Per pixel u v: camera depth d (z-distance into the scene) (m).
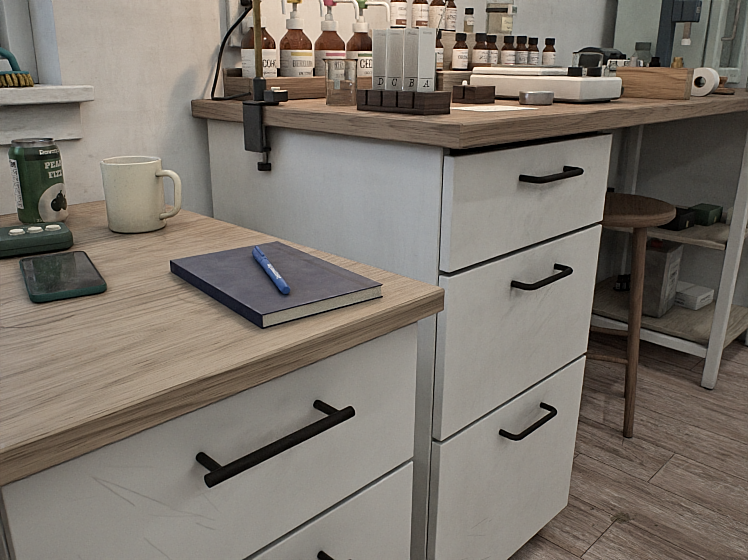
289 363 0.561
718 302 1.967
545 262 1.064
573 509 1.495
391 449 0.738
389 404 0.717
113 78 1.101
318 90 1.240
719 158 2.353
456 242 0.875
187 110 1.212
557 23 2.034
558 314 1.140
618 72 1.452
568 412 1.268
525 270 1.023
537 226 1.019
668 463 1.669
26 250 0.792
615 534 1.415
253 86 1.055
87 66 1.066
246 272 0.699
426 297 0.679
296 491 0.641
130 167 0.873
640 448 1.735
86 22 1.049
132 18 1.100
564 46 2.093
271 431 0.598
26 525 0.450
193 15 1.177
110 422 0.451
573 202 1.086
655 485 1.582
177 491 0.537
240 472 0.530
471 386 0.987
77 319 0.606
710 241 1.955
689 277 2.523
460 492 1.037
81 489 0.474
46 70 1.078
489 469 1.089
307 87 1.220
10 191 1.026
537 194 0.997
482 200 0.896
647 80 1.411
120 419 0.457
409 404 0.743
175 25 1.157
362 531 0.735
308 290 0.646
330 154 0.989
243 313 0.612
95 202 1.099
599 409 1.930
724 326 1.974
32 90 0.979
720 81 1.672
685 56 2.054
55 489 0.460
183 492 0.542
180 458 0.532
